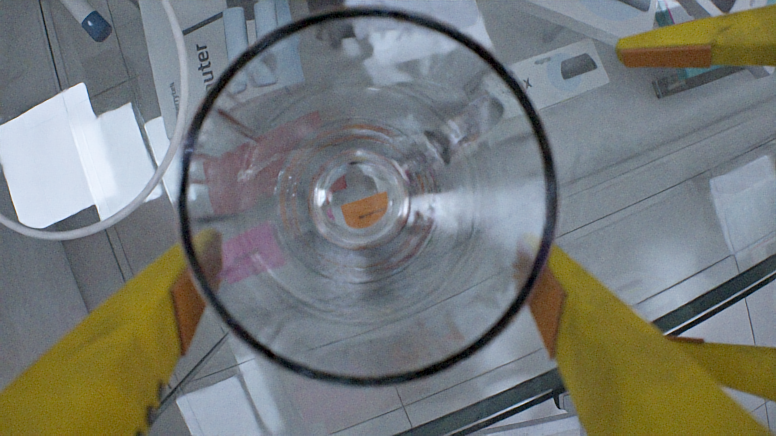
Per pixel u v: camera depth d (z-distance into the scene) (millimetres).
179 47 248
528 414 1268
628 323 94
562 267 116
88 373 75
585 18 550
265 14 536
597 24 551
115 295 98
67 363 76
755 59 156
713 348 141
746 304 1305
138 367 86
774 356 131
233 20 533
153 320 94
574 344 100
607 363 85
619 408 79
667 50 164
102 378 75
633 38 169
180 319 106
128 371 82
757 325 1307
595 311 98
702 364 142
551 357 111
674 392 74
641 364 81
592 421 89
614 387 81
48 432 61
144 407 87
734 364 137
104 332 86
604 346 88
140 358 87
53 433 62
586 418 92
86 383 72
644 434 70
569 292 106
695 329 1293
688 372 79
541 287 119
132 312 92
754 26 147
